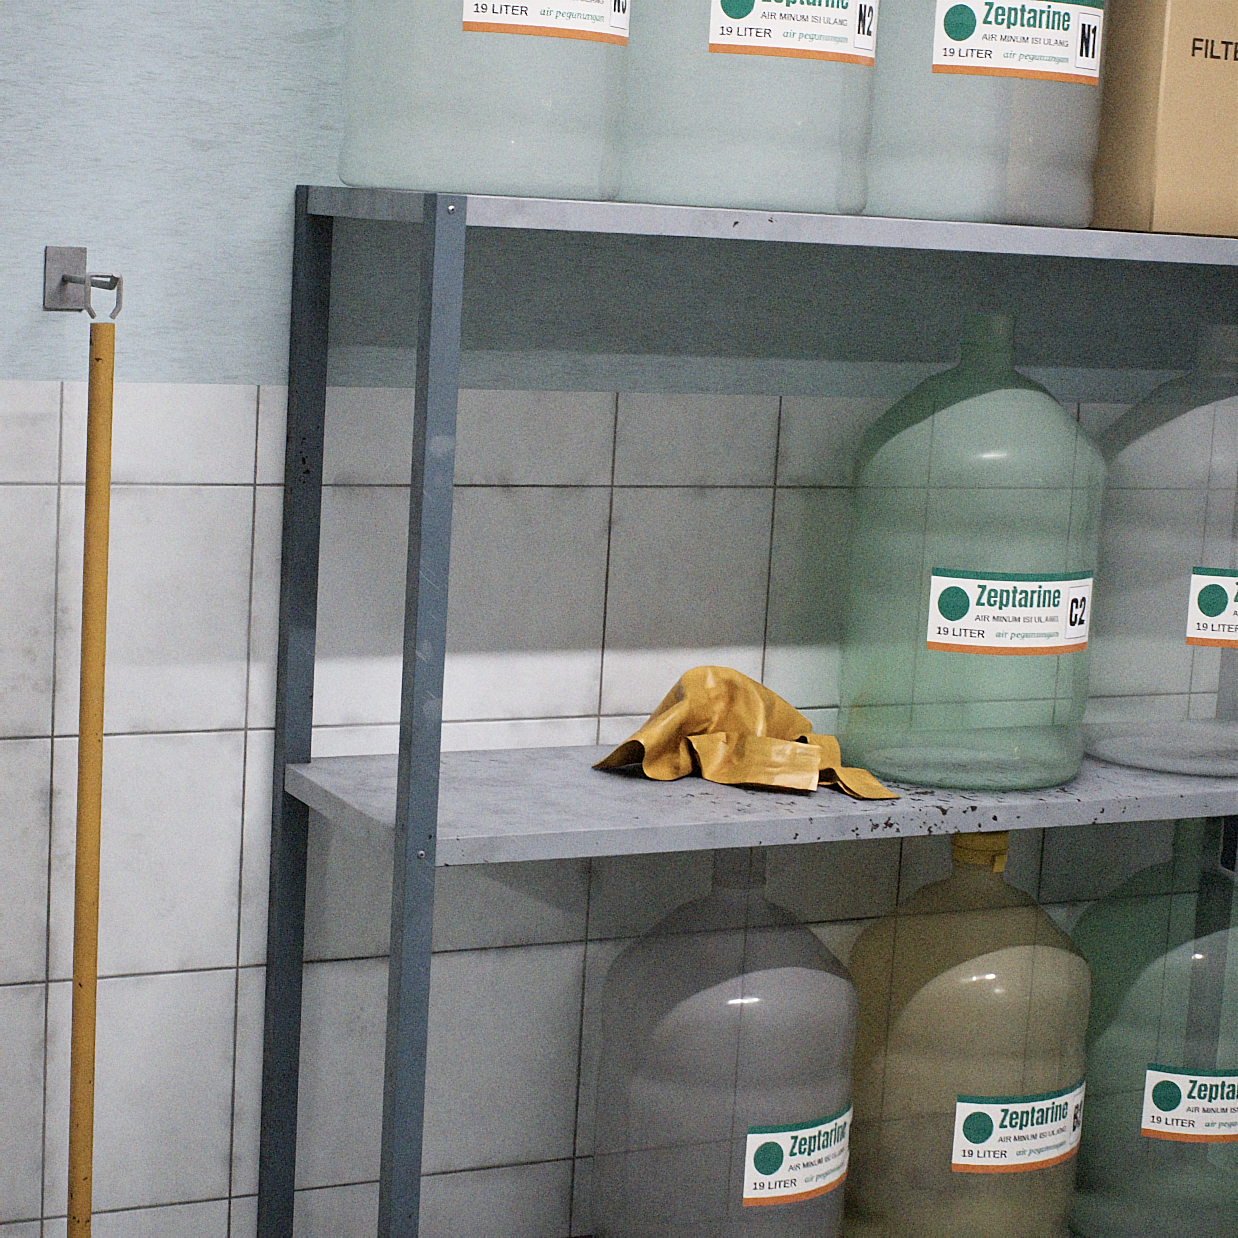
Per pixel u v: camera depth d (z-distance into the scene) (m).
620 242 2.871
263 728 2.779
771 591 3.022
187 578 2.717
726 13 2.561
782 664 3.044
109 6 2.590
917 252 3.036
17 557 2.637
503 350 2.831
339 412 2.761
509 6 2.441
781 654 3.041
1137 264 3.173
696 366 2.935
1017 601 2.785
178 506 2.701
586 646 2.930
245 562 2.742
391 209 2.482
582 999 2.998
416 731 2.457
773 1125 2.751
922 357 3.061
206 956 2.791
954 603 2.785
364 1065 2.892
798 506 3.020
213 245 2.674
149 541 2.694
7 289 2.591
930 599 2.793
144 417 2.671
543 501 2.880
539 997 2.973
